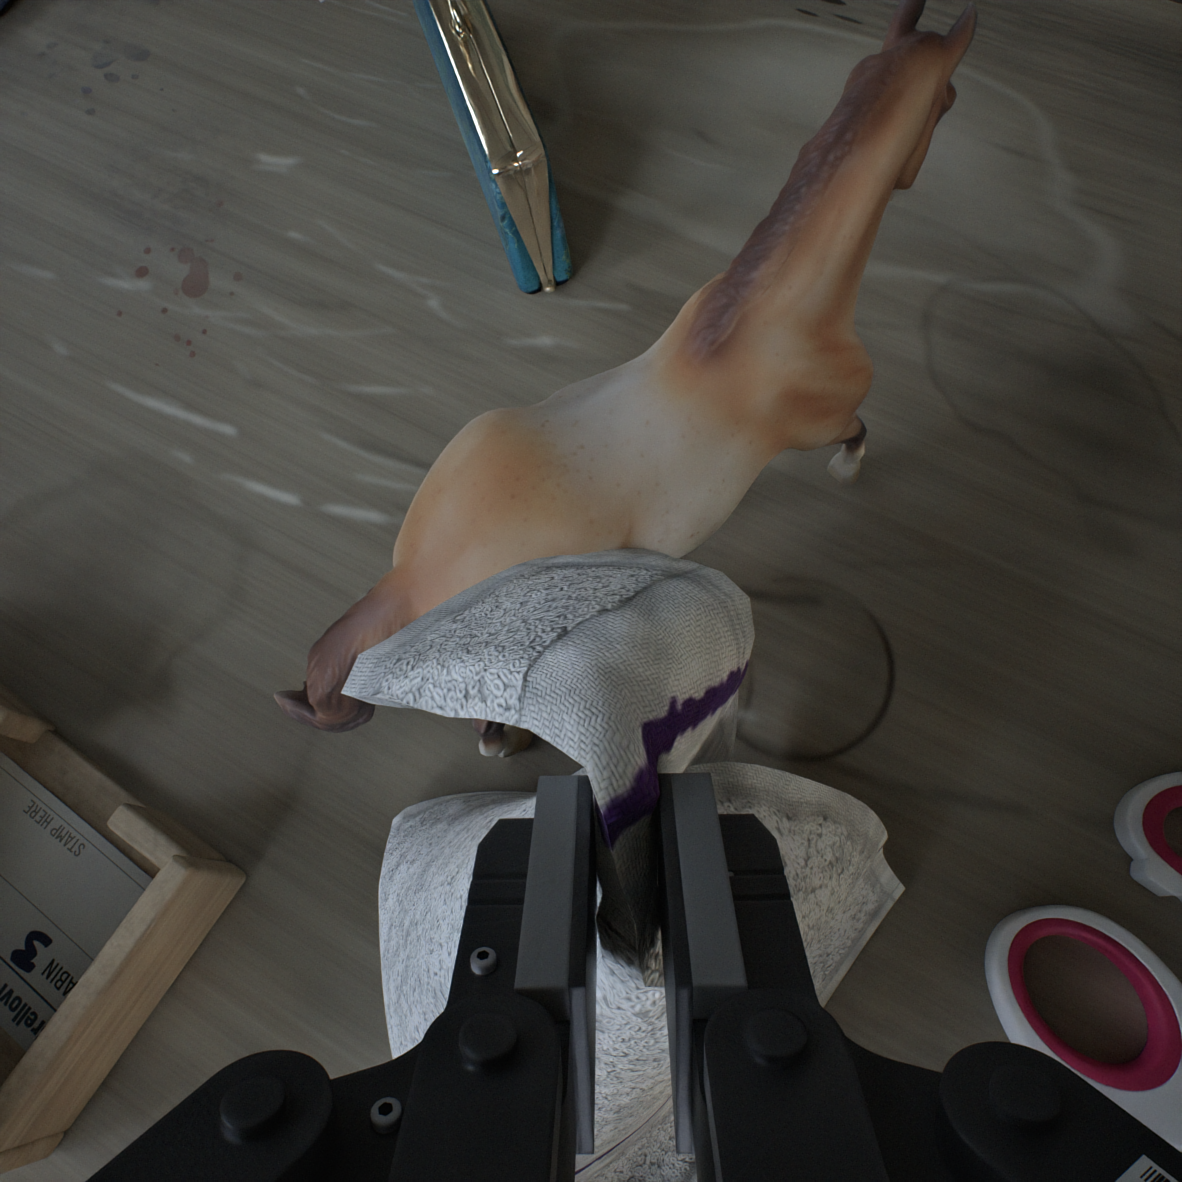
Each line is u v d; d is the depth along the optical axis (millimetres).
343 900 307
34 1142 277
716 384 218
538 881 101
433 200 397
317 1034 295
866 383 246
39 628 349
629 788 111
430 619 156
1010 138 380
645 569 151
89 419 377
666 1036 137
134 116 429
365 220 397
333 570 346
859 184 207
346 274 389
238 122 421
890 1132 78
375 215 397
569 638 129
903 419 344
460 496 212
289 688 333
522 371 366
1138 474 329
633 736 116
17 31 454
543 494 206
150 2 452
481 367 368
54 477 370
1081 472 331
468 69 338
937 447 339
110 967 268
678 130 397
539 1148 72
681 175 389
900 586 324
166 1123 75
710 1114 77
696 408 218
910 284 362
